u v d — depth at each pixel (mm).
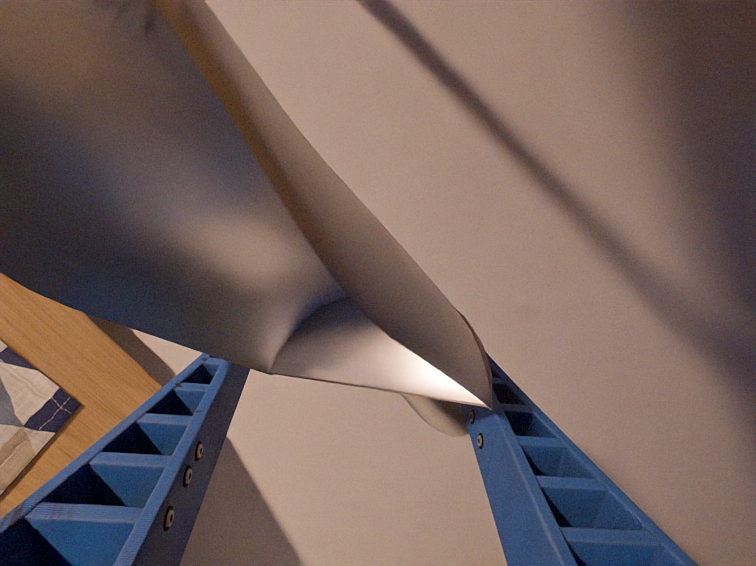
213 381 107
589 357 282
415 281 69
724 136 196
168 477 80
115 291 88
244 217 89
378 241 59
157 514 73
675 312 250
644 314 255
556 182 224
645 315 256
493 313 280
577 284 255
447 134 224
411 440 376
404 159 236
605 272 246
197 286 100
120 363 349
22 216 73
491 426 108
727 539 352
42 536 72
